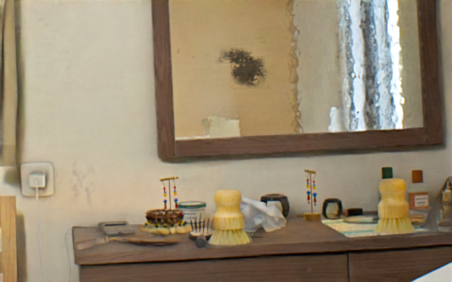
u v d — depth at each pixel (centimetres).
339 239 249.7
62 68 294.6
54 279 291.3
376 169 296.2
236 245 248.5
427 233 251.5
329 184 295.5
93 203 292.9
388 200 253.0
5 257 280.6
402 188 252.7
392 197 252.7
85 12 295.7
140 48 295.7
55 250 291.8
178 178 283.3
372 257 249.7
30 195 291.3
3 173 292.4
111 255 246.3
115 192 293.2
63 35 295.1
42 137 293.4
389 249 249.9
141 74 295.3
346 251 250.8
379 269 249.6
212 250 247.2
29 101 293.8
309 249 248.1
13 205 282.5
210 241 255.9
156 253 246.7
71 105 294.1
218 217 251.1
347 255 250.0
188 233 261.6
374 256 249.7
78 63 294.9
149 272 247.6
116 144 294.0
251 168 295.0
